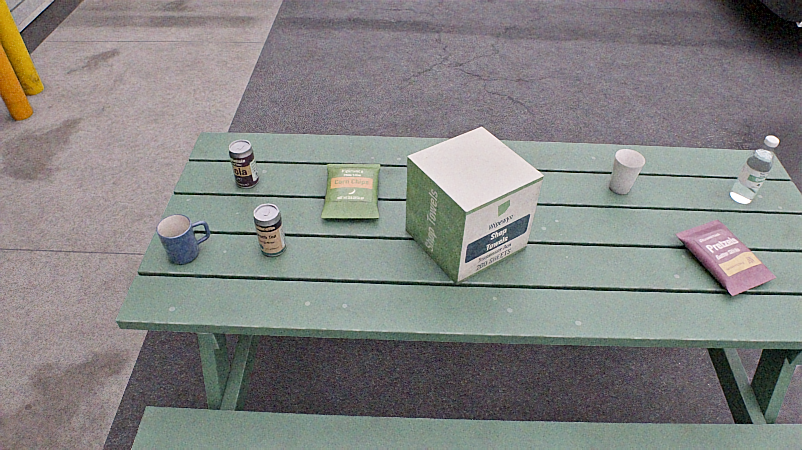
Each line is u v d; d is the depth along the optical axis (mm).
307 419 1425
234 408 1479
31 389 1928
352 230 1483
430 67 3477
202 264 1393
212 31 3775
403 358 2052
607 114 3161
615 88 3355
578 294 1347
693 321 1296
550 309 1315
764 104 3281
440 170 1281
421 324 1281
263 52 3580
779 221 1534
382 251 1433
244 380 1565
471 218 1216
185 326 1278
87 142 2911
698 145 2979
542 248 1449
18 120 3046
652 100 3274
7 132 2968
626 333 1271
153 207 2577
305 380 1983
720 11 4172
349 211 1497
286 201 1556
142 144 2903
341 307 1310
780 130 3098
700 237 1422
